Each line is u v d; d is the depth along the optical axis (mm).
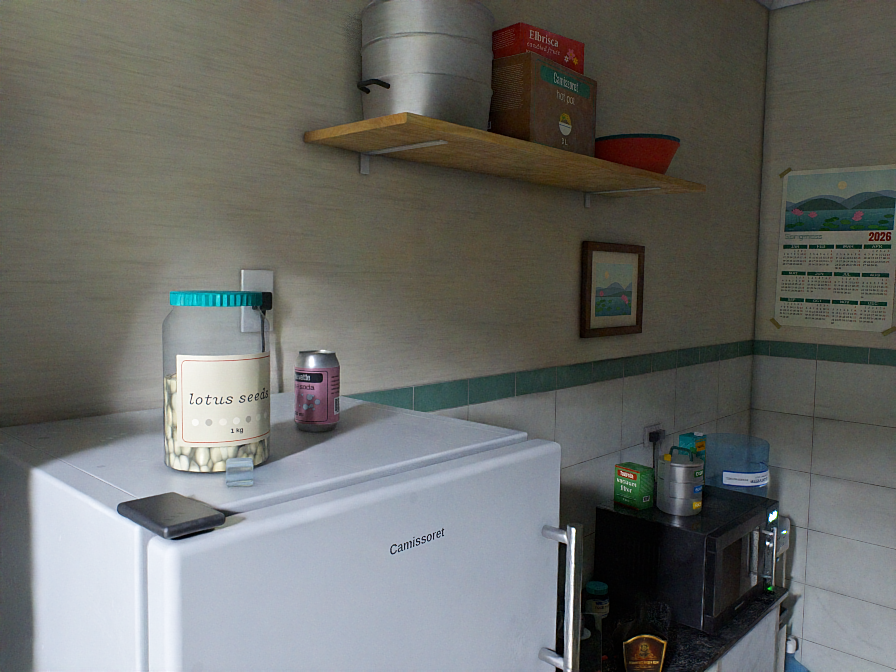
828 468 3147
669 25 2581
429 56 1379
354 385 1618
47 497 823
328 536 750
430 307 1779
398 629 832
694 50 2735
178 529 637
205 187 1331
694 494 2178
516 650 1003
